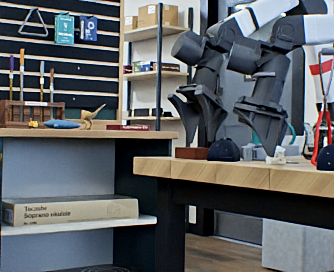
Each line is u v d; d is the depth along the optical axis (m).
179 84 5.761
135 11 6.373
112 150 3.299
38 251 3.072
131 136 2.775
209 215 5.438
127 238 3.195
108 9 3.284
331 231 4.087
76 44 3.198
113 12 3.301
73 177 3.174
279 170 1.141
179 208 1.495
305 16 1.291
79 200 2.797
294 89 4.604
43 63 2.891
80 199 2.841
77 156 3.185
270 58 1.298
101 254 3.268
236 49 1.301
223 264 4.293
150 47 6.147
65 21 3.070
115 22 3.309
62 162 3.139
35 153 3.058
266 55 1.311
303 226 3.934
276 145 1.255
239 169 1.226
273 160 1.249
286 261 4.026
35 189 3.060
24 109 2.838
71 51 3.167
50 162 3.103
